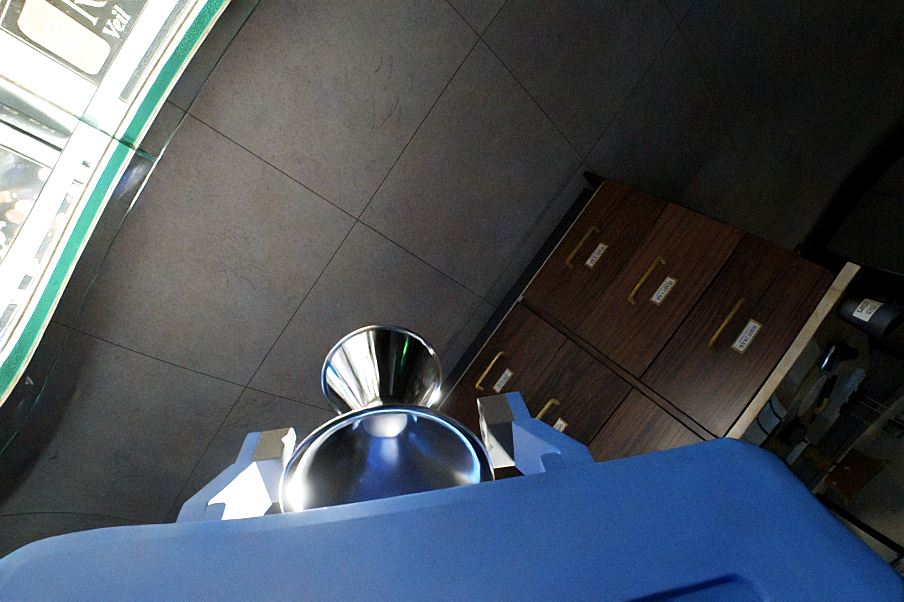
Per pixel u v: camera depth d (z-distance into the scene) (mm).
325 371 195
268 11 1024
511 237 1679
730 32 1764
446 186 1456
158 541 107
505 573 93
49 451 1201
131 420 1288
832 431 2578
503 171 1535
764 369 1070
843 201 3014
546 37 1393
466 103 1366
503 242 1671
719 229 1274
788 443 1261
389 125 1285
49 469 1222
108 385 1213
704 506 100
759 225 2529
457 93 1339
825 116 2418
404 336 192
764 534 91
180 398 1337
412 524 107
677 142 1886
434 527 106
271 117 1133
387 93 1244
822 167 2659
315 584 95
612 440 1255
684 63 1714
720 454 113
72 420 1198
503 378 1567
